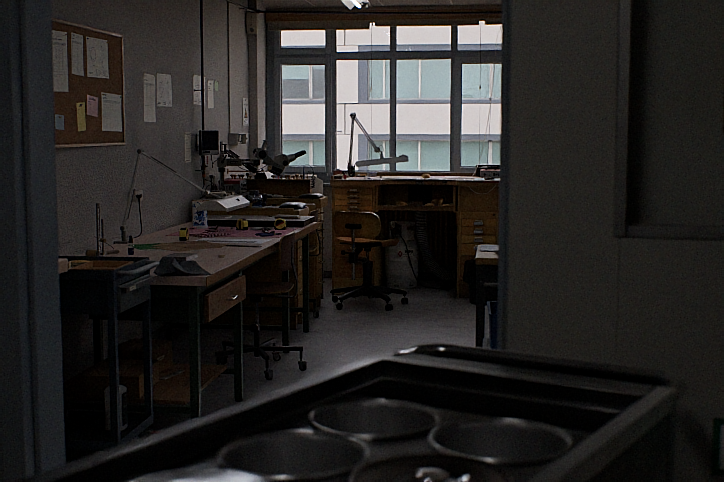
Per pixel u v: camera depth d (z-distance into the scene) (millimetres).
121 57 5904
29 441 2238
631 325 1930
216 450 1457
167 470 1370
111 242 5830
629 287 1924
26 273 2214
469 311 7919
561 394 1702
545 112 1932
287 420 1609
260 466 1516
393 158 8871
